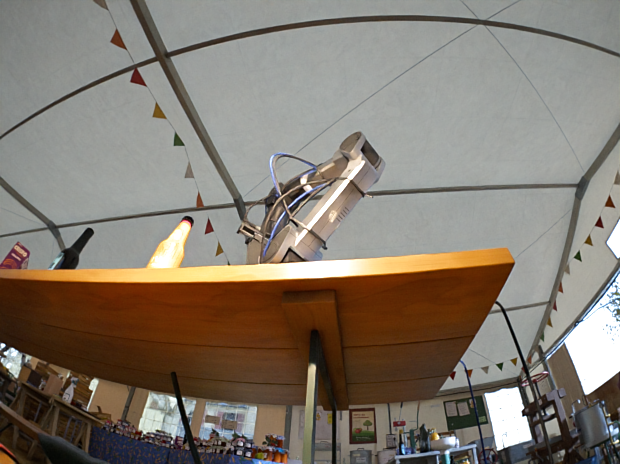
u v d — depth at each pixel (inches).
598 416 67.98
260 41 76.26
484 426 170.59
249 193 141.85
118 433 121.60
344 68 84.58
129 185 130.80
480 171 125.41
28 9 45.24
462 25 68.89
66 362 25.95
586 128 94.33
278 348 16.55
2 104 72.91
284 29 70.39
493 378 193.27
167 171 124.13
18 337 24.24
